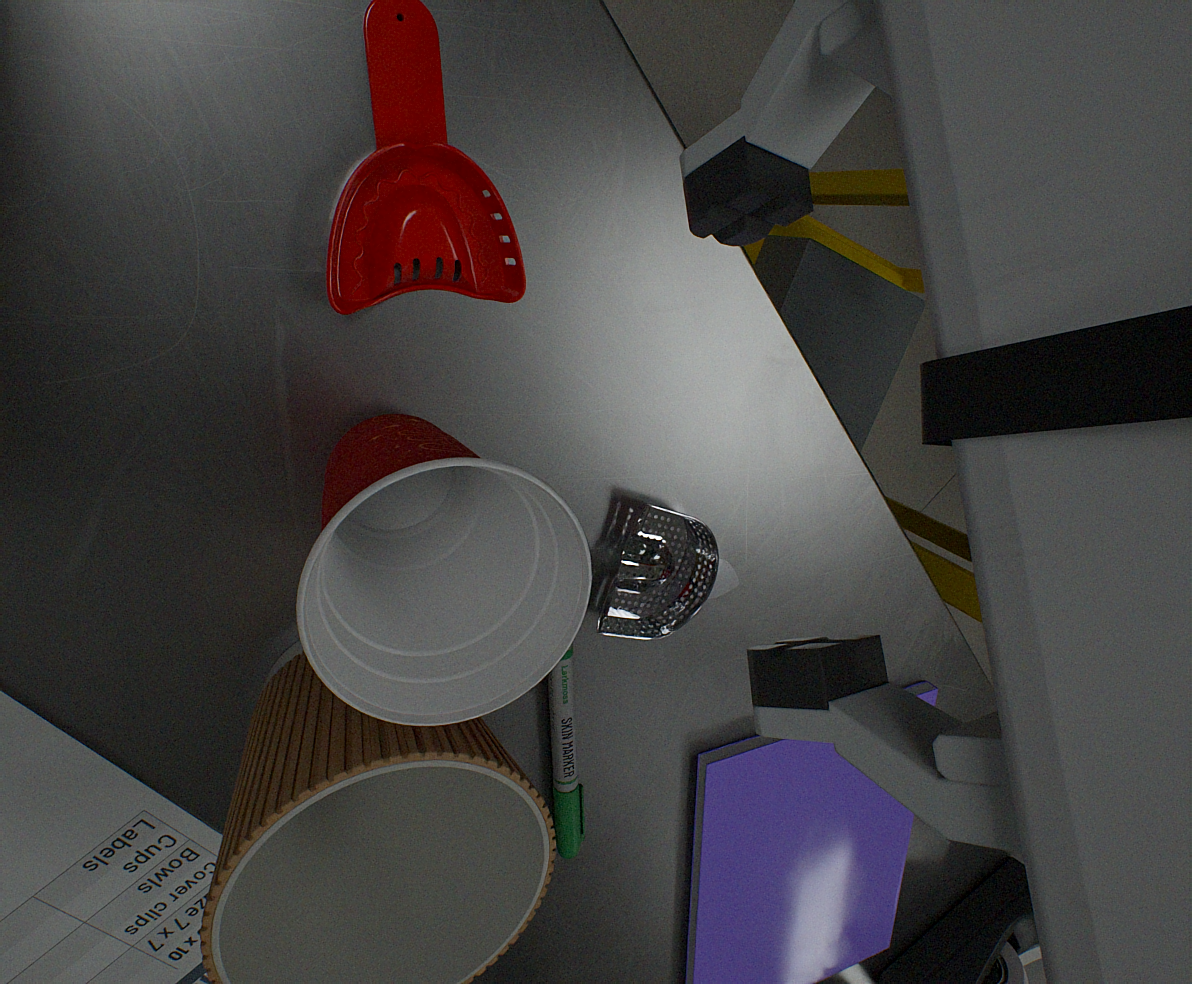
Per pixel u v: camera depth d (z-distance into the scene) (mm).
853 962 547
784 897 485
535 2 264
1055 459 83
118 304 243
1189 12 75
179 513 271
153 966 325
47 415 245
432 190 267
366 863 290
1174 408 70
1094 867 81
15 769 275
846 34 112
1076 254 82
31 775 278
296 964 244
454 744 228
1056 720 83
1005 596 88
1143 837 77
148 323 248
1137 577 78
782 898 484
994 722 105
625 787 408
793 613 417
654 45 1133
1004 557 88
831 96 129
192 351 256
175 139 235
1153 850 77
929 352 1566
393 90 249
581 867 414
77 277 237
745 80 1210
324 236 261
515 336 301
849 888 513
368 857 292
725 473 366
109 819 296
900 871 533
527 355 306
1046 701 84
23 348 237
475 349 296
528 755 373
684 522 365
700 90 1185
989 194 89
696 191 138
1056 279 83
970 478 91
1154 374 71
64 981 311
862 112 1316
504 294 286
